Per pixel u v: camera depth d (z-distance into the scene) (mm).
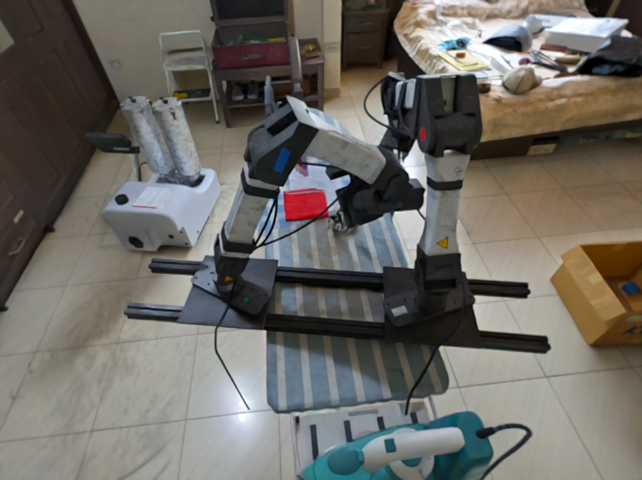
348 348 762
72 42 2819
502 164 2624
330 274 866
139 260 2134
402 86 740
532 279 1926
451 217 644
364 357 747
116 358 1716
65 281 2048
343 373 725
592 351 1643
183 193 2019
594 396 1511
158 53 3168
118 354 1729
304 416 684
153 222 1936
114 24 2971
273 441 1445
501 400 1515
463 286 651
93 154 2941
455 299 780
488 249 2081
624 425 1432
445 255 672
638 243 1698
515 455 1377
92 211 2456
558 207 2294
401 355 746
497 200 2362
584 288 1613
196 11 2960
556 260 2006
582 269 1645
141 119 1980
